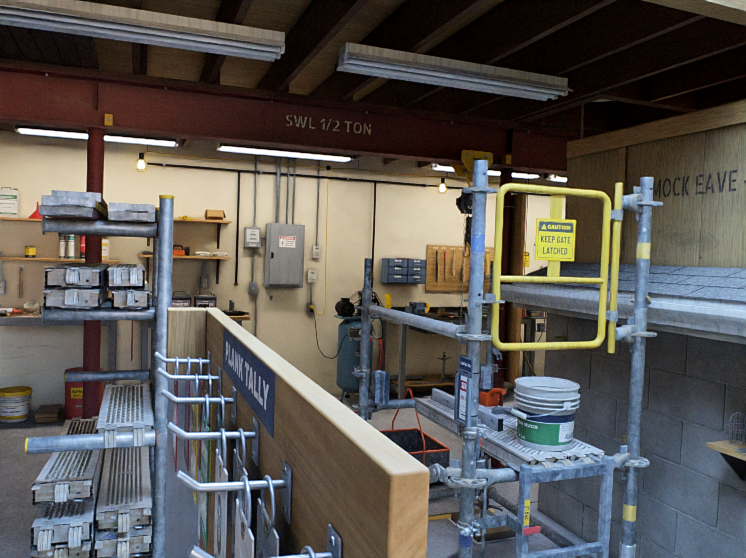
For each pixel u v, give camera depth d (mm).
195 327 934
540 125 4388
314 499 370
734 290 2330
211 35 2529
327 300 6427
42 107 3337
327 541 337
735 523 2474
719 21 2729
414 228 6739
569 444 2422
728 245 2652
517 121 4315
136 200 5729
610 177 3331
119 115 3476
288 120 3816
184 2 3042
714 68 3218
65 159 5503
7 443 4567
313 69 4100
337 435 331
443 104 4420
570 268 3428
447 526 3436
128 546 1970
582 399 3350
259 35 2656
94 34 2570
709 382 2606
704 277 2594
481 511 3419
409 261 6541
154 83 3467
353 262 6509
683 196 2879
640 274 2370
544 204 7321
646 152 3096
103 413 2150
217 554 544
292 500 420
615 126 4484
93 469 2127
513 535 3333
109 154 5630
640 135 3113
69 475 2034
